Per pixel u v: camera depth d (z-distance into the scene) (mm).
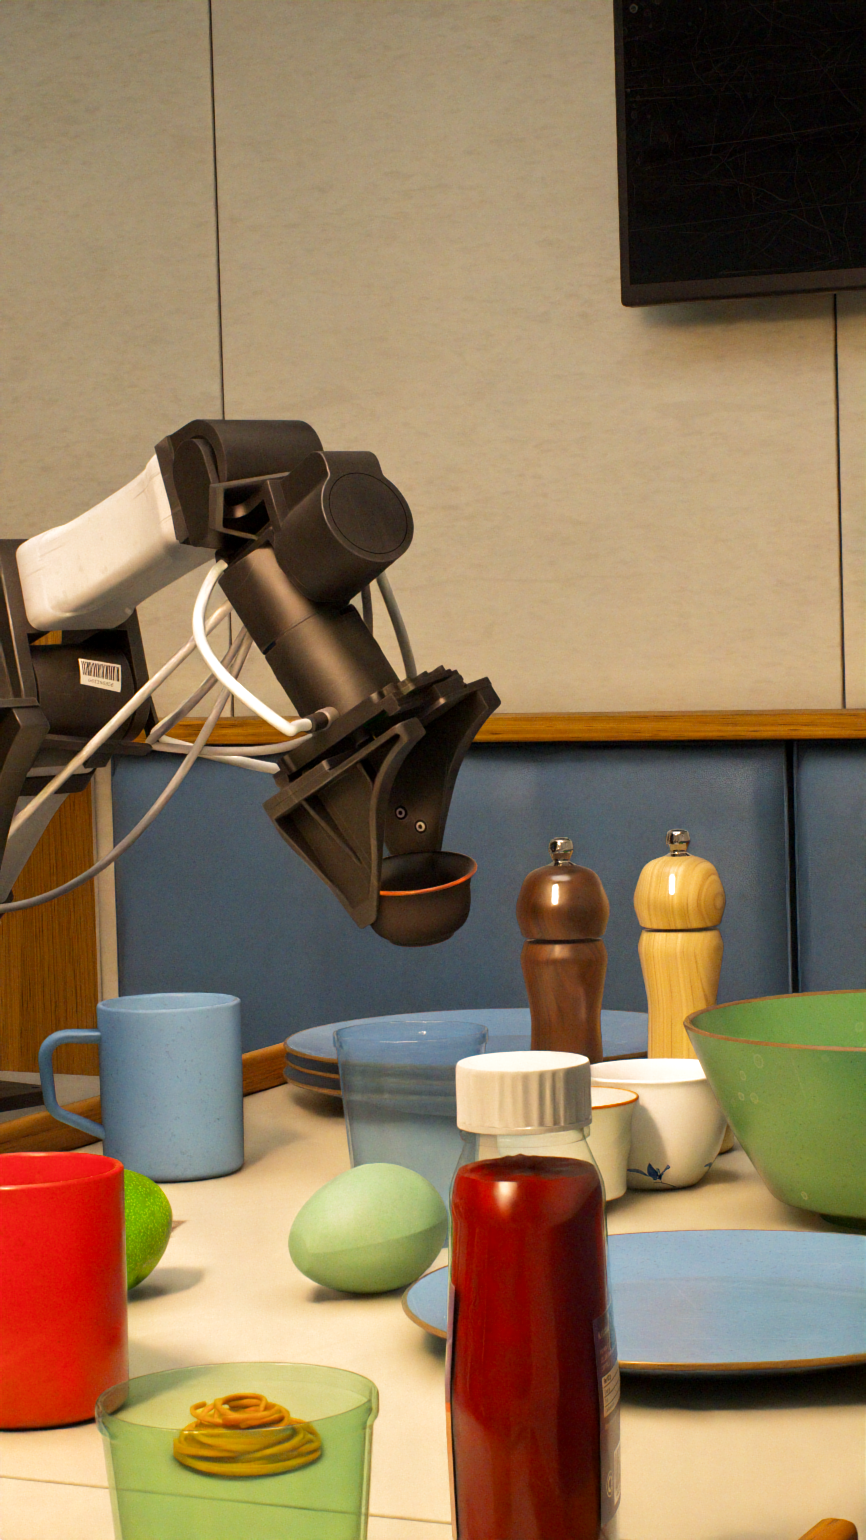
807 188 2739
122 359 3125
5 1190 1283
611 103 2898
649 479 2902
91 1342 1299
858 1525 1129
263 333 3059
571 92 2913
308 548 1745
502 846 2891
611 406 2914
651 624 2909
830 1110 1590
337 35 3009
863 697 2829
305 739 1949
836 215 2730
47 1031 3080
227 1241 1665
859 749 2770
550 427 2940
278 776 1788
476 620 2982
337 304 3024
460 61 2958
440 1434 1268
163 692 3127
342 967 2970
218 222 3073
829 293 2748
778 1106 1610
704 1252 1524
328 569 1745
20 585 1987
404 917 1789
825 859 2763
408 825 1847
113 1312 1309
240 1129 1863
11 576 1985
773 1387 1327
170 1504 1181
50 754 2034
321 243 3028
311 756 1784
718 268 2776
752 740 2817
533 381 2945
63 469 3160
